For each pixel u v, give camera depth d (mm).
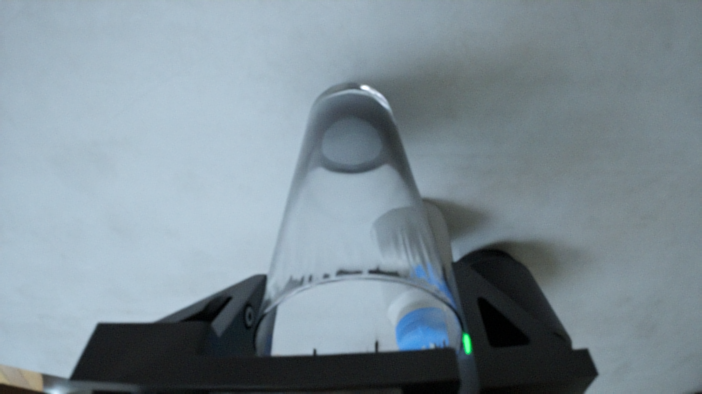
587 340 404
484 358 97
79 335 366
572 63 225
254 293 117
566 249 318
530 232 304
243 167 260
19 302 335
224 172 261
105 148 246
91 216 278
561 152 262
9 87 216
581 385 93
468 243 308
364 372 73
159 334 83
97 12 197
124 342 82
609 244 317
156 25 204
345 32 212
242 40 212
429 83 231
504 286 265
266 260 310
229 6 201
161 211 278
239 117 239
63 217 278
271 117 240
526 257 321
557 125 250
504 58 223
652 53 222
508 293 259
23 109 226
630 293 360
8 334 367
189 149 250
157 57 214
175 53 213
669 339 420
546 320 239
